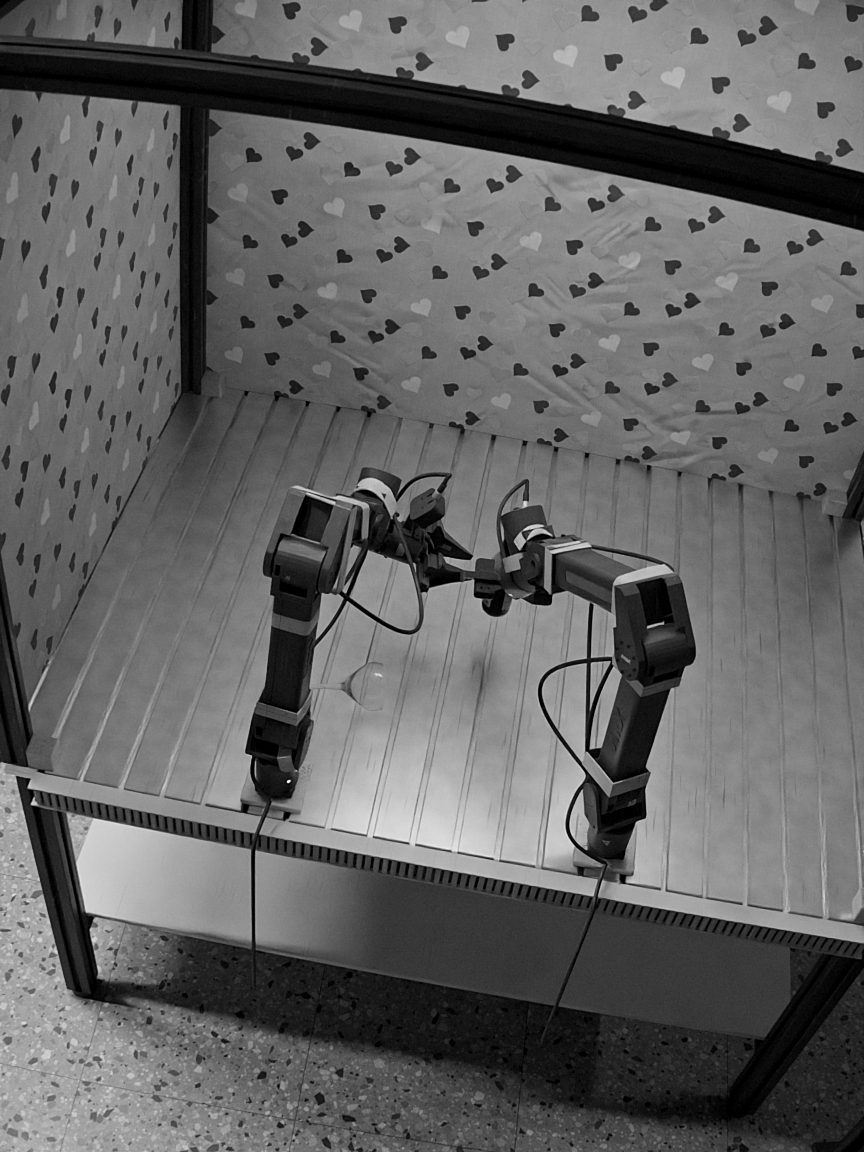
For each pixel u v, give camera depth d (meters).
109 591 2.067
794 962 2.646
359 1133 2.285
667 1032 2.503
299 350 2.370
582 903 1.843
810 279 2.124
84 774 1.846
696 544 2.340
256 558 2.160
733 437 2.396
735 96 1.896
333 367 2.391
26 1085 2.244
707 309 2.199
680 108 1.925
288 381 2.427
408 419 2.460
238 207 2.154
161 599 2.071
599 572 1.642
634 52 1.864
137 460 2.227
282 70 1.045
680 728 2.046
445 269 2.206
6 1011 2.330
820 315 2.174
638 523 2.354
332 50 1.917
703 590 2.262
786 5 1.768
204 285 2.267
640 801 1.801
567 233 2.124
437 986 2.502
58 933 2.199
